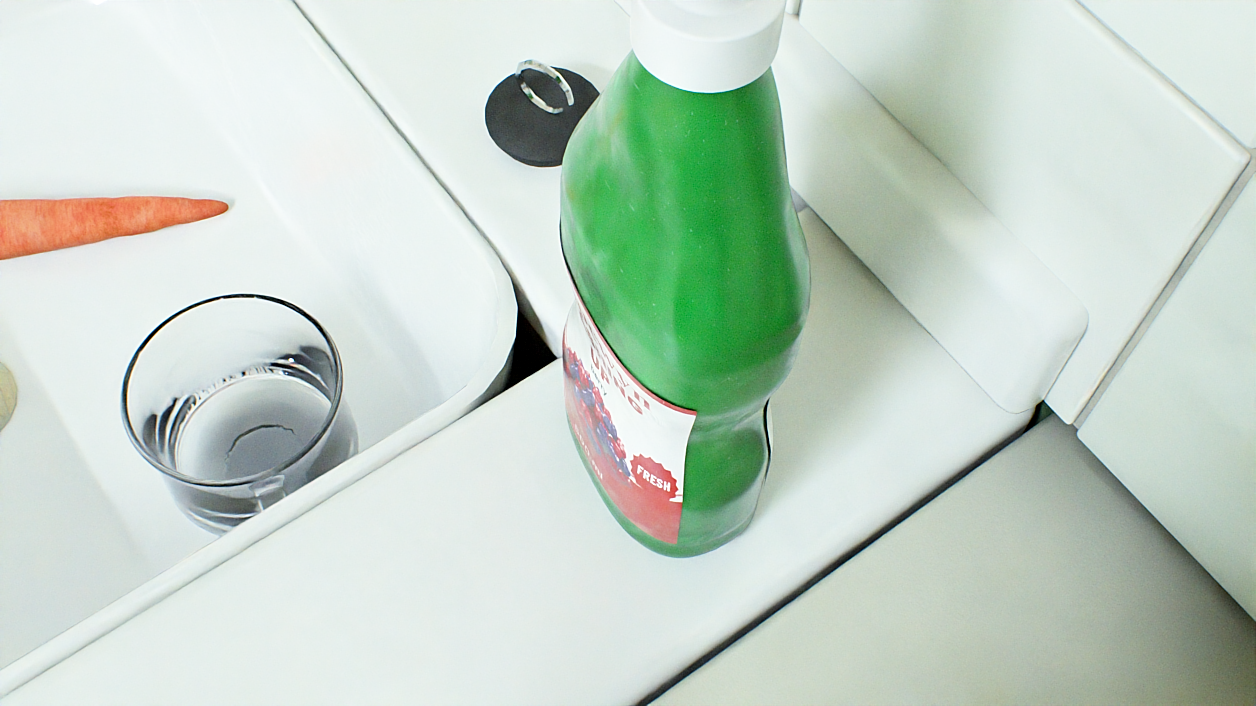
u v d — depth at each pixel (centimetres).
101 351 65.2
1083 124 37.8
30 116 71.7
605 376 38.4
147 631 42.0
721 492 39.6
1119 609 43.4
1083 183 39.0
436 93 52.4
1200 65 33.3
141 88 72.9
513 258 49.1
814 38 46.5
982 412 46.6
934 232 43.8
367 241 60.0
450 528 44.0
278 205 69.3
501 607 42.8
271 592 42.8
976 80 40.6
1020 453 45.9
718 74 27.3
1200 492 41.8
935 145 44.0
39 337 65.5
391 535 43.8
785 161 30.7
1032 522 44.7
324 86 54.5
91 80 73.0
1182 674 42.5
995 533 44.5
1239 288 36.0
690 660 42.7
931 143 44.1
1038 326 41.9
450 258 51.8
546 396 46.4
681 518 40.5
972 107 41.4
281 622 42.3
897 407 46.6
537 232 49.5
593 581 43.3
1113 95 36.3
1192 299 37.7
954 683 42.1
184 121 71.9
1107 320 41.3
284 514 44.1
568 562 43.6
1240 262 35.5
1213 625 43.3
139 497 61.7
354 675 41.6
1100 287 40.8
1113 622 43.2
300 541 43.6
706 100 28.3
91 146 70.9
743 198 30.0
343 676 41.6
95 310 66.3
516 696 41.5
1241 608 43.6
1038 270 42.2
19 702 40.9
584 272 34.8
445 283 53.7
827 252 49.5
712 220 30.1
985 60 39.8
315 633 42.2
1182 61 33.7
